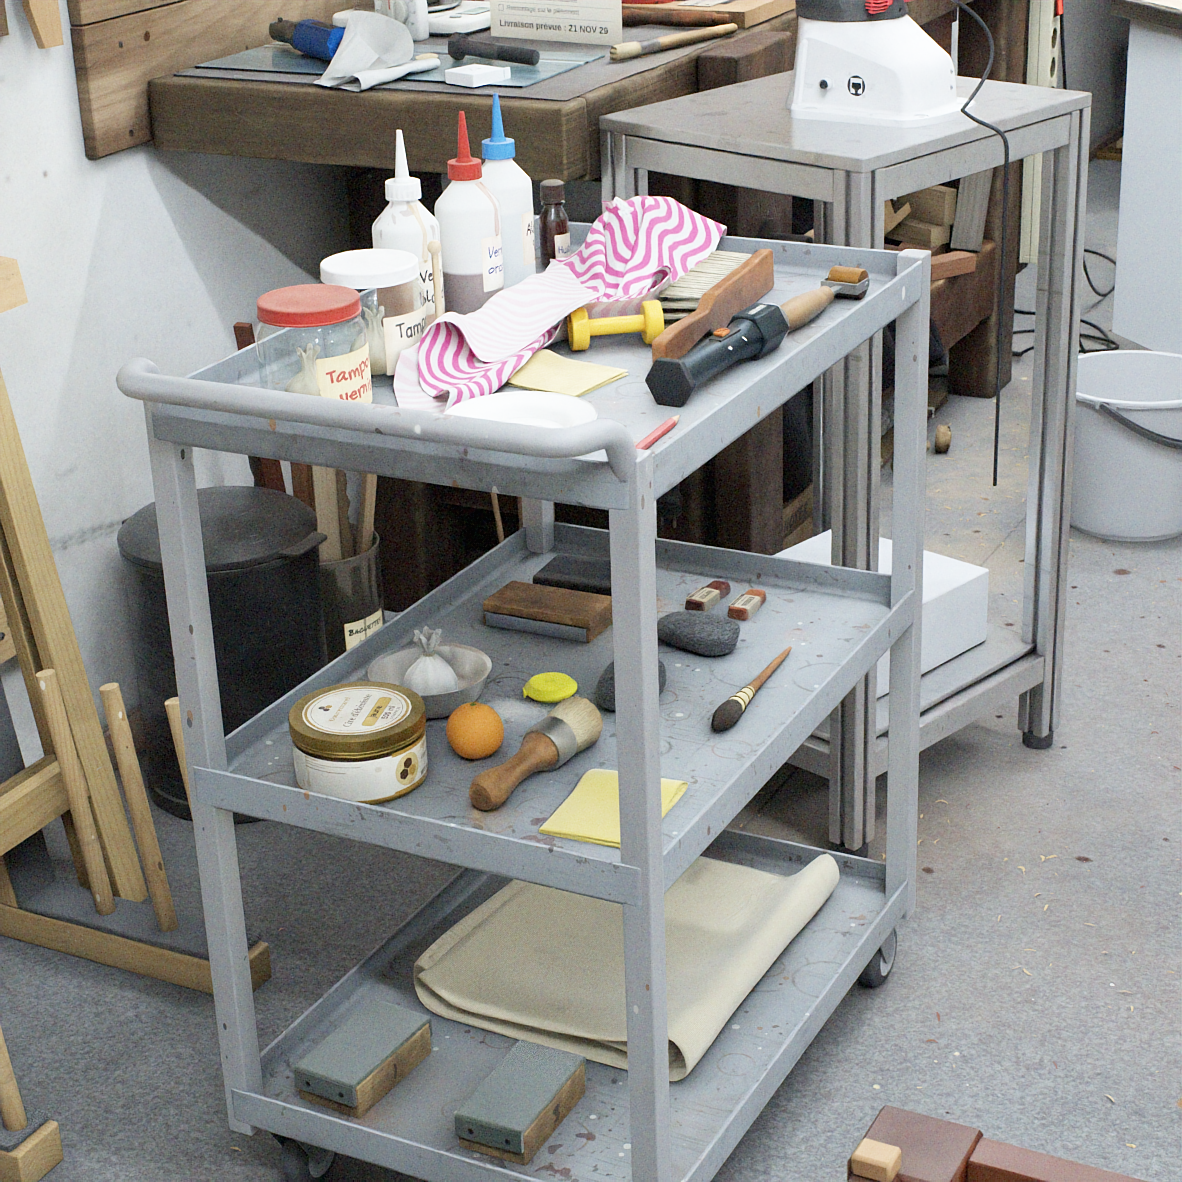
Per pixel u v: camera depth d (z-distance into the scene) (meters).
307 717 1.955
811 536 3.637
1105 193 5.772
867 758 2.666
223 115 2.781
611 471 1.646
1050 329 2.751
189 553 1.879
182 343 3.013
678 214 2.196
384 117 2.674
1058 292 2.718
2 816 2.477
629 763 1.738
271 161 3.129
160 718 2.834
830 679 2.077
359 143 2.703
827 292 2.070
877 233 2.420
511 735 2.053
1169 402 3.488
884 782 2.898
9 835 2.486
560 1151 2.031
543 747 1.961
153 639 2.788
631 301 2.006
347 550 3.093
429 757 2.019
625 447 1.620
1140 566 3.520
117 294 2.877
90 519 2.897
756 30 3.015
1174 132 3.890
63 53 2.718
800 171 2.436
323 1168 2.176
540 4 2.948
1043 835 2.758
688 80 2.843
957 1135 1.093
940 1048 2.356
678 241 2.178
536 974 2.270
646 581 1.679
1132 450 3.537
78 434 2.851
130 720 3.017
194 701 1.930
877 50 2.521
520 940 2.320
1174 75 3.862
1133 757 2.937
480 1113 2.022
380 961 2.313
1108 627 3.314
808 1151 2.206
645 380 1.849
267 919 2.643
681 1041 2.097
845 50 2.536
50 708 2.479
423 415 1.635
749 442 3.058
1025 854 2.717
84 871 2.653
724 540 3.130
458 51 2.815
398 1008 2.181
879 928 2.327
